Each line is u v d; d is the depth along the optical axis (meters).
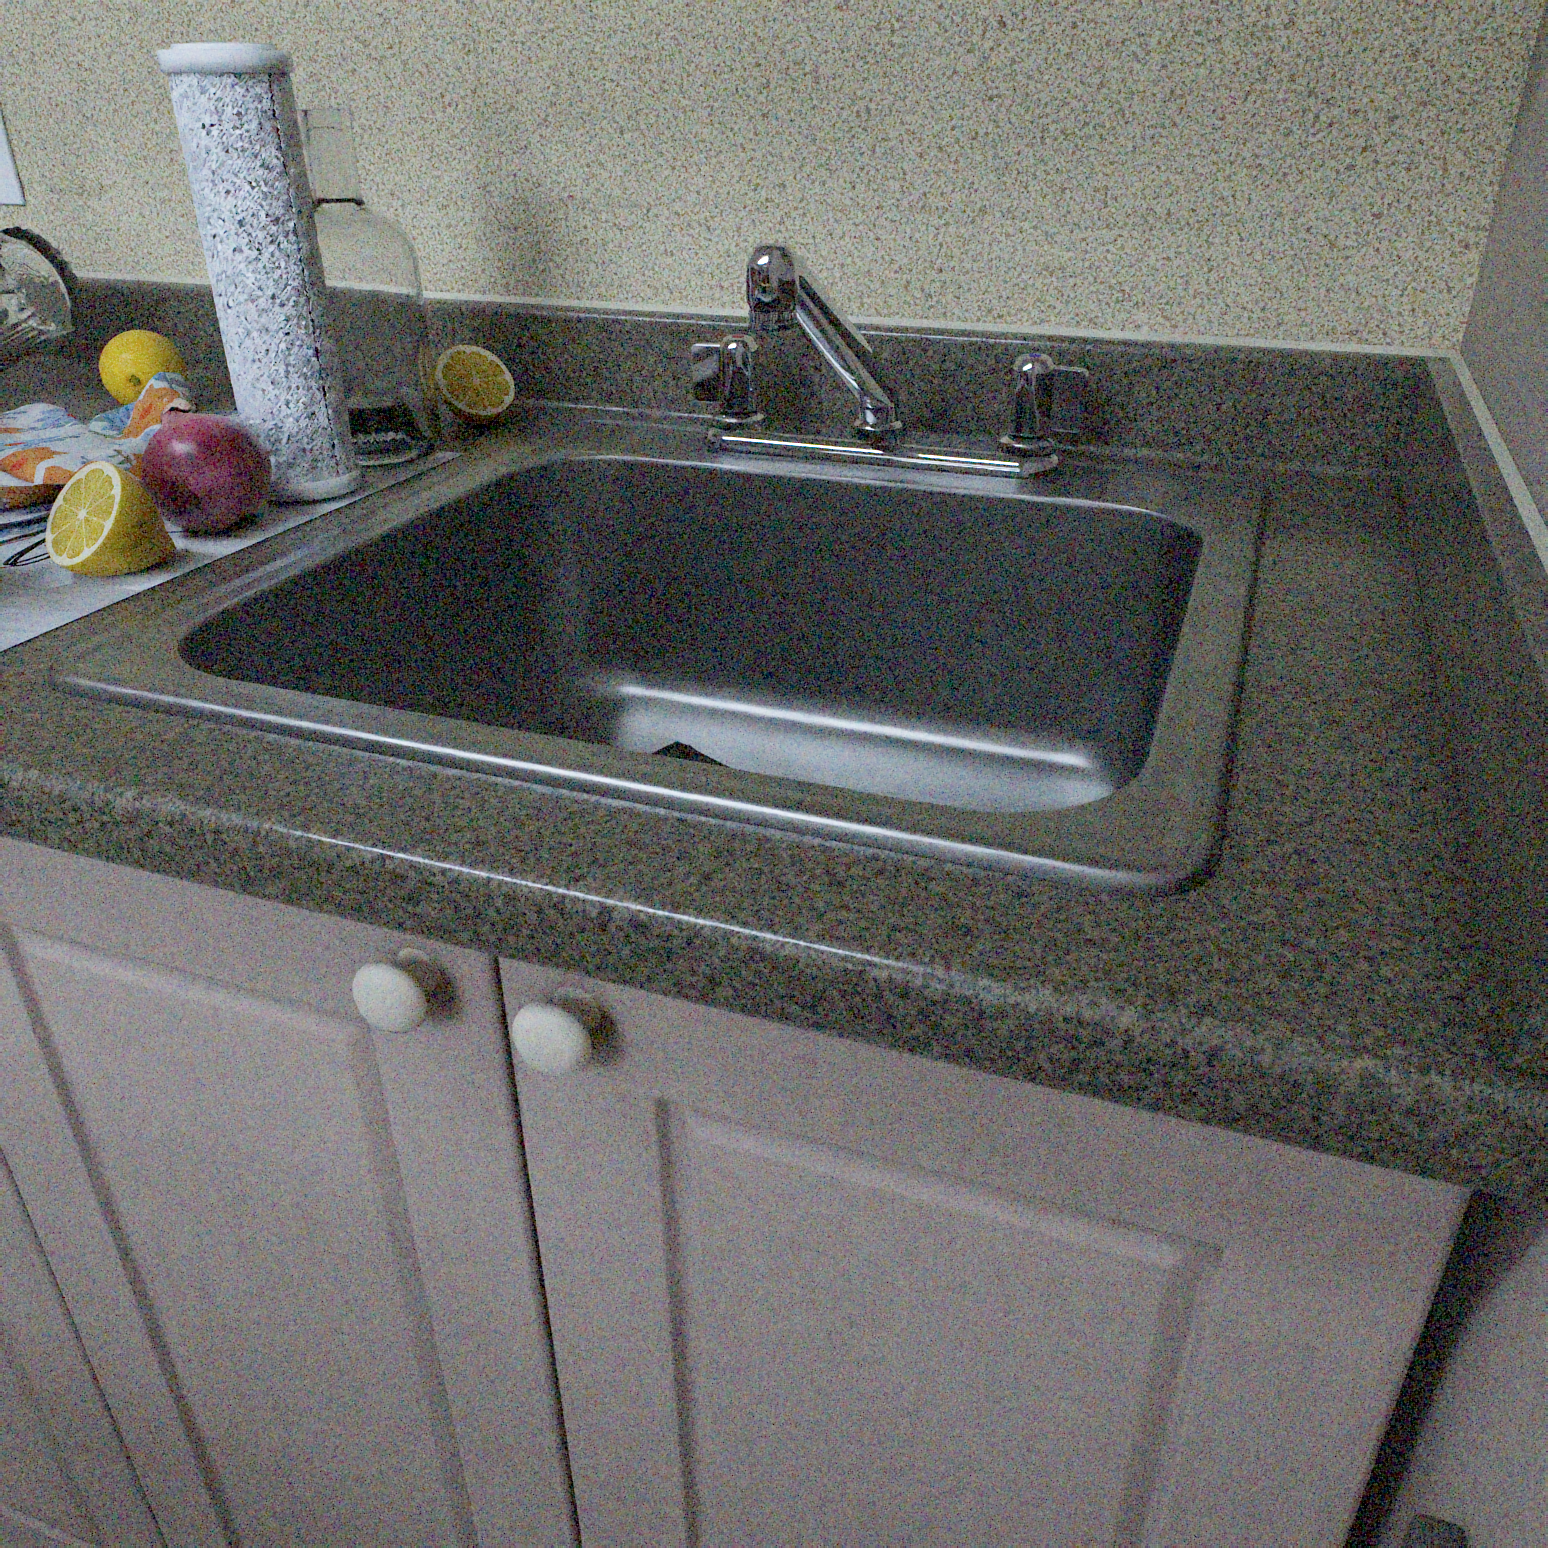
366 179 1.019
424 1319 0.630
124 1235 0.701
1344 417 0.833
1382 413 0.825
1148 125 0.814
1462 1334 0.413
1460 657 0.511
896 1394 0.522
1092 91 0.816
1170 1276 0.440
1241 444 0.863
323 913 0.463
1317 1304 0.422
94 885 0.552
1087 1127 0.422
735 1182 0.496
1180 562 0.746
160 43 1.027
